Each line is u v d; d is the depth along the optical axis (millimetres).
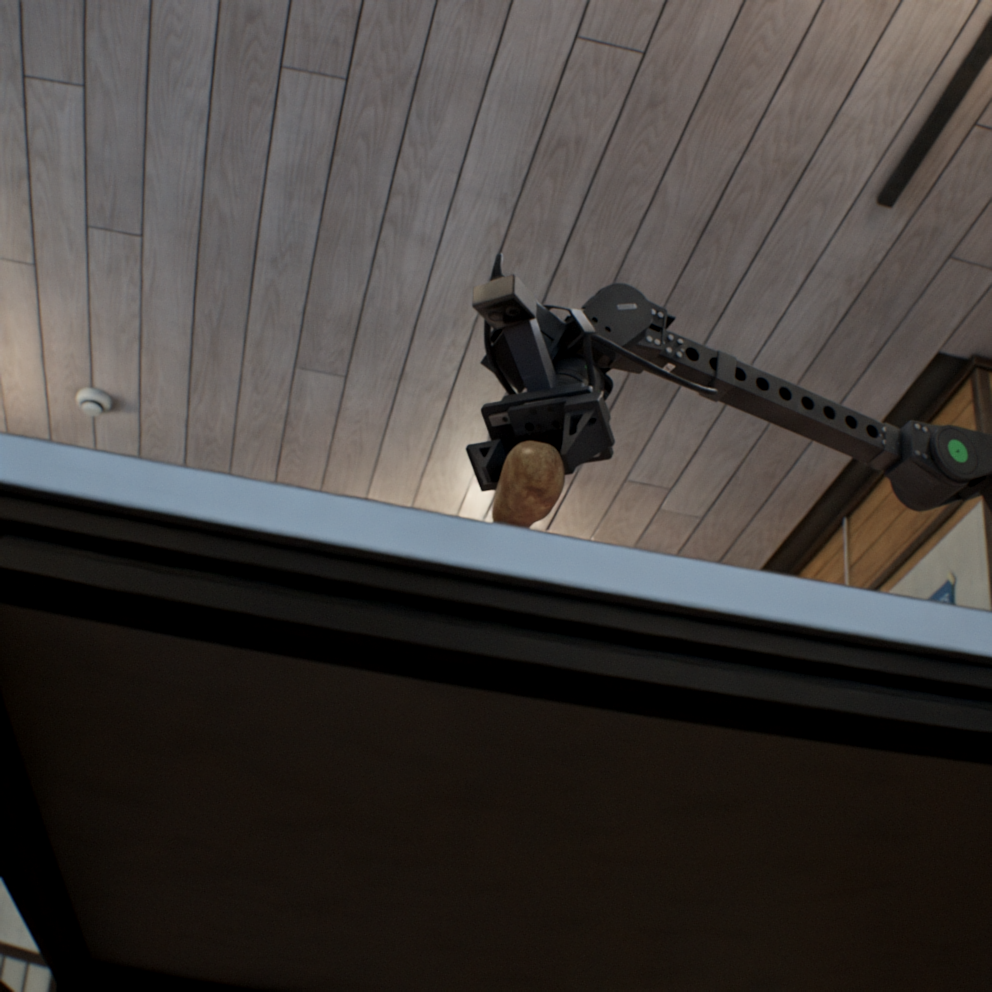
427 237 3157
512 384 1325
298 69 2747
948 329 3253
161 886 1422
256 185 3050
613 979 1607
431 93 2773
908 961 1445
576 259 3178
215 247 3245
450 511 4207
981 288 3113
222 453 4038
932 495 1472
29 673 935
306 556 733
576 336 1350
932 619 781
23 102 2862
